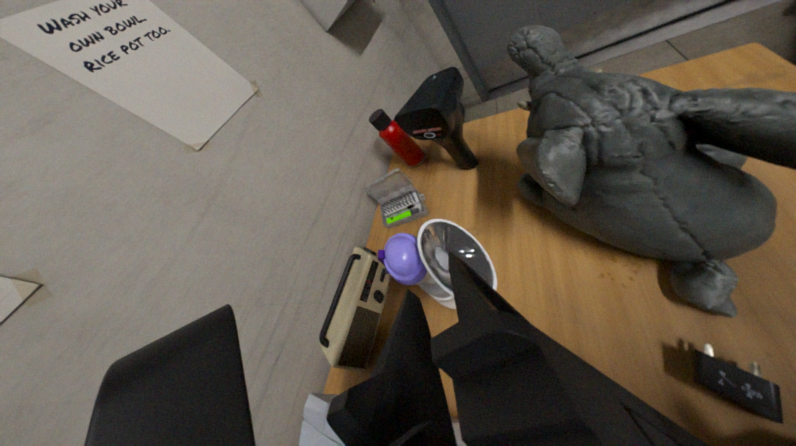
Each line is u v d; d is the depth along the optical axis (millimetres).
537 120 215
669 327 177
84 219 249
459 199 402
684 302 179
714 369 146
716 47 675
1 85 231
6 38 239
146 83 314
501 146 402
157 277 280
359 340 335
